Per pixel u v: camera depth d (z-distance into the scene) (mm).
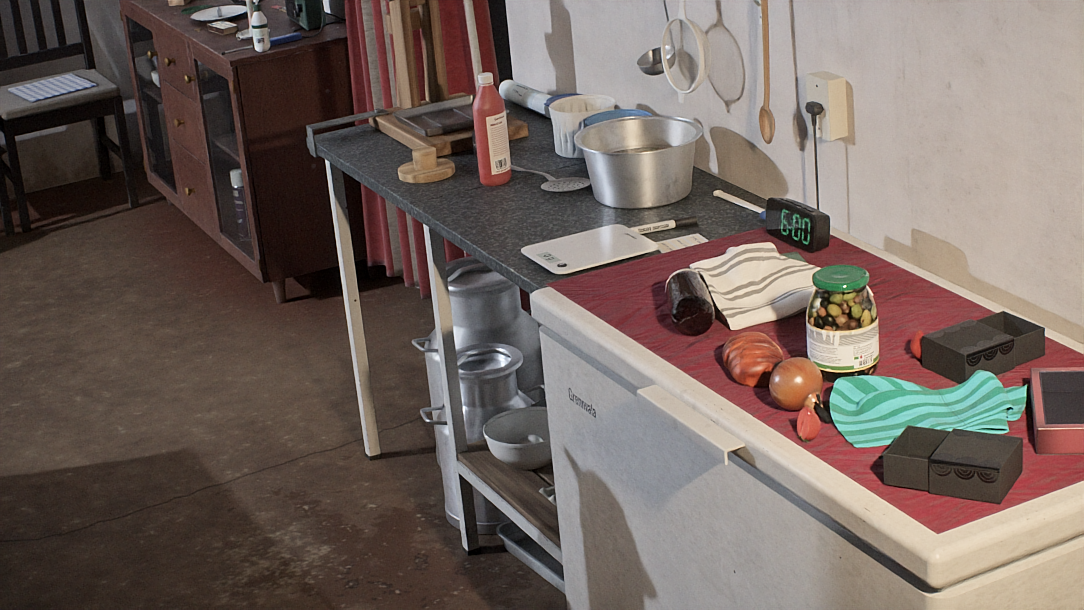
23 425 5338
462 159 4389
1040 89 3110
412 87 4633
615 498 3302
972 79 3269
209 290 6198
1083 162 3057
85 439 5216
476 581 4327
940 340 2916
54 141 7369
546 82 4824
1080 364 2913
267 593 4355
